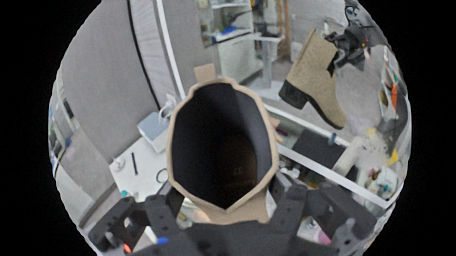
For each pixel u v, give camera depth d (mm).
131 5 433
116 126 714
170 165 105
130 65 644
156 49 534
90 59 429
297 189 84
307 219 459
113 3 327
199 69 104
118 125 723
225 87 130
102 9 288
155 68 644
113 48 515
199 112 149
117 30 475
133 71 674
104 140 671
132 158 744
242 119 190
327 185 78
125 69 631
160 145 730
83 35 293
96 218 1075
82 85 450
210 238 54
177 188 104
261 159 171
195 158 155
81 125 515
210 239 53
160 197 86
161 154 753
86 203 1031
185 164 130
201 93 131
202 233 57
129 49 593
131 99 735
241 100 137
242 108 153
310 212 80
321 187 80
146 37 528
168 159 106
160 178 654
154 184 632
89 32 324
